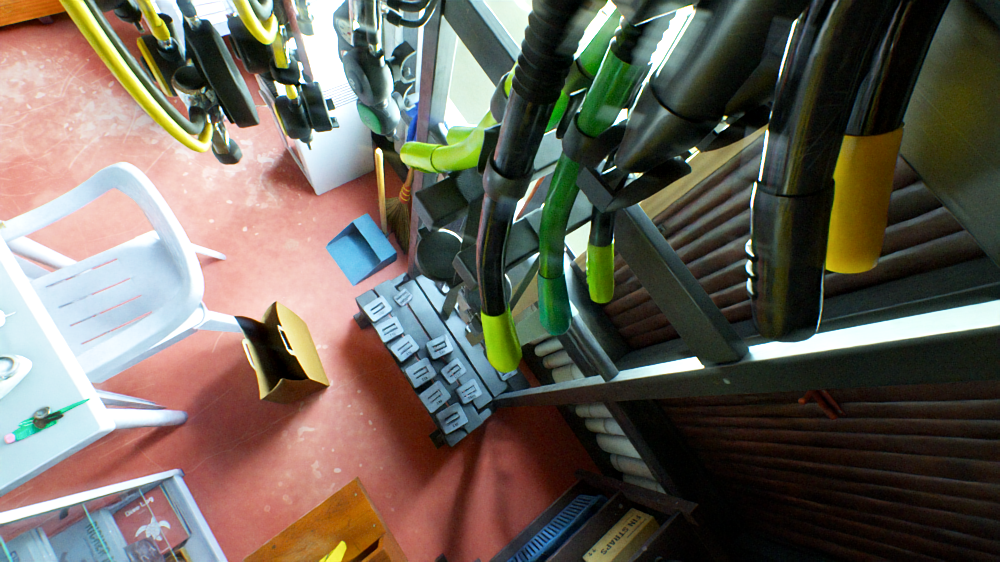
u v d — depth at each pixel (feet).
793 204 0.558
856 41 0.439
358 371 6.169
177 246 3.837
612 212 1.375
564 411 6.428
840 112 0.487
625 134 0.539
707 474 4.284
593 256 1.502
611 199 0.558
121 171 3.941
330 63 4.635
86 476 5.158
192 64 1.711
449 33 2.086
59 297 4.433
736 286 3.038
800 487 3.337
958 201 0.842
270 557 4.759
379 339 6.363
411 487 5.884
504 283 1.206
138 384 5.540
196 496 5.332
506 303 1.266
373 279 6.605
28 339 3.471
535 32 0.586
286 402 5.640
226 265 6.194
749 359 1.504
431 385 5.273
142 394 5.518
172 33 1.802
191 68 1.669
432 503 5.884
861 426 2.605
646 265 1.695
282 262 6.379
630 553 4.386
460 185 1.340
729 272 3.014
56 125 6.245
